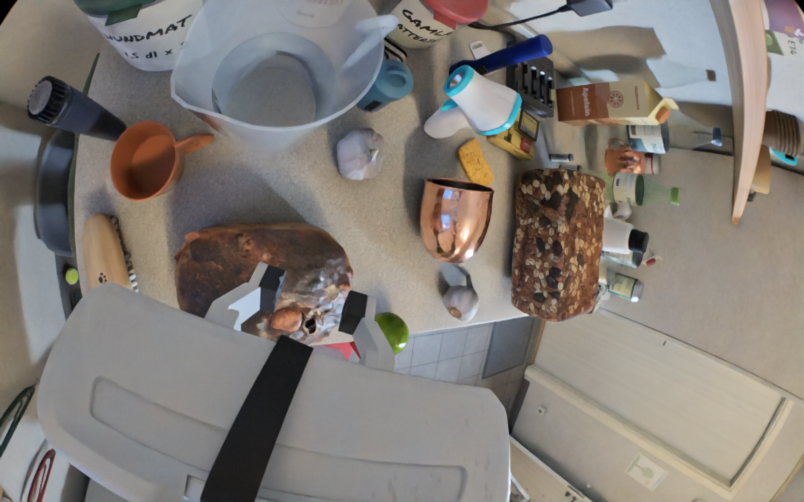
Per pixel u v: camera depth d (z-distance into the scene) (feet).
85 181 0.534
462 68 0.700
